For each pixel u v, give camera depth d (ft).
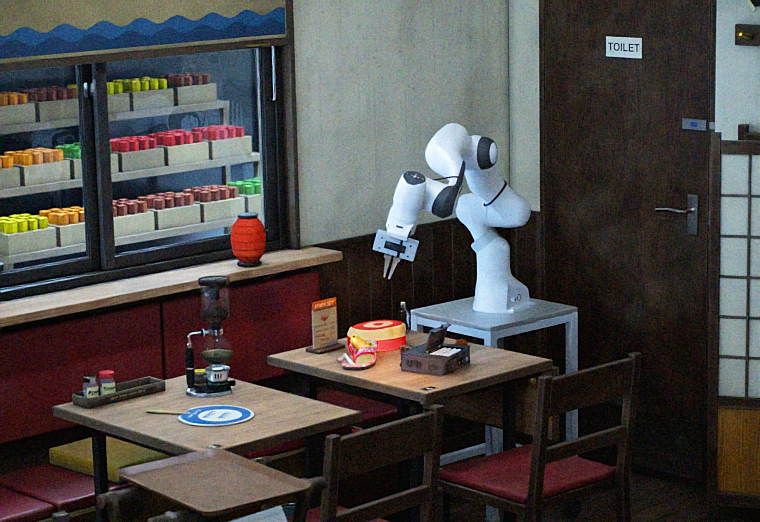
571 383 17.739
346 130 22.180
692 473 22.785
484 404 20.311
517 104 23.911
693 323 22.444
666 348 22.789
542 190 23.822
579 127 23.244
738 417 21.254
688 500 22.341
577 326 21.388
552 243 23.839
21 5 18.894
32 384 19.408
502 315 21.016
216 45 20.583
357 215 22.469
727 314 21.083
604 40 22.765
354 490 20.874
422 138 23.042
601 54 22.829
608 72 22.794
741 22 21.330
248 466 15.267
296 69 21.542
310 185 21.906
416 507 18.913
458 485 18.553
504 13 23.746
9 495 18.419
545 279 24.025
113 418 17.687
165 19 20.114
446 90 23.219
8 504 18.148
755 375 21.116
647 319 22.931
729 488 21.441
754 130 21.422
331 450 15.752
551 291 23.971
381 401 23.126
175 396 18.406
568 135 23.388
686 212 22.074
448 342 20.330
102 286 19.972
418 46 22.803
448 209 19.038
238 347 21.217
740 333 21.079
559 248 23.768
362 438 15.989
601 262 23.314
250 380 21.398
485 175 20.621
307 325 21.882
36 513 17.977
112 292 19.662
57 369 19.595
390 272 19.256
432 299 23.505
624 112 22.711
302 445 20.196
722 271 21.010
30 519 17.934
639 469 23.373
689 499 22.376
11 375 19.222
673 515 21.827
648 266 22.799
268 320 21.469
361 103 22.288
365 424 20.787
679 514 21.856
